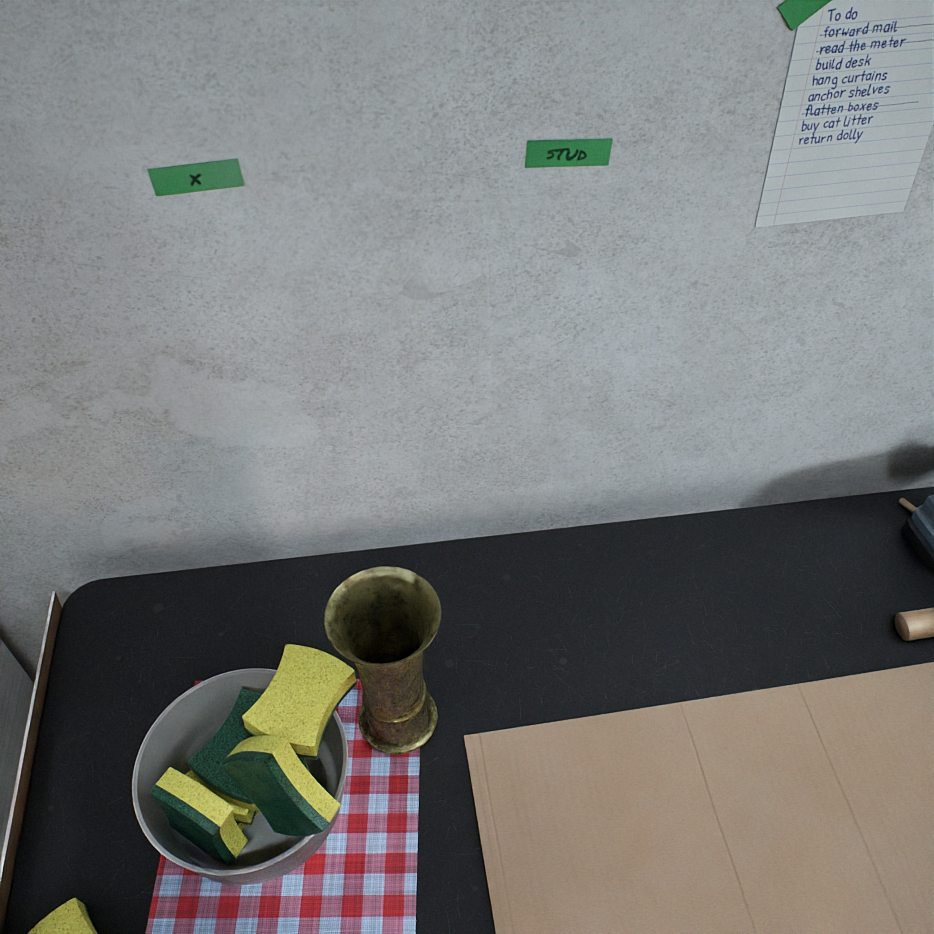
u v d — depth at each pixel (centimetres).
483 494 105.9
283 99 68.1
